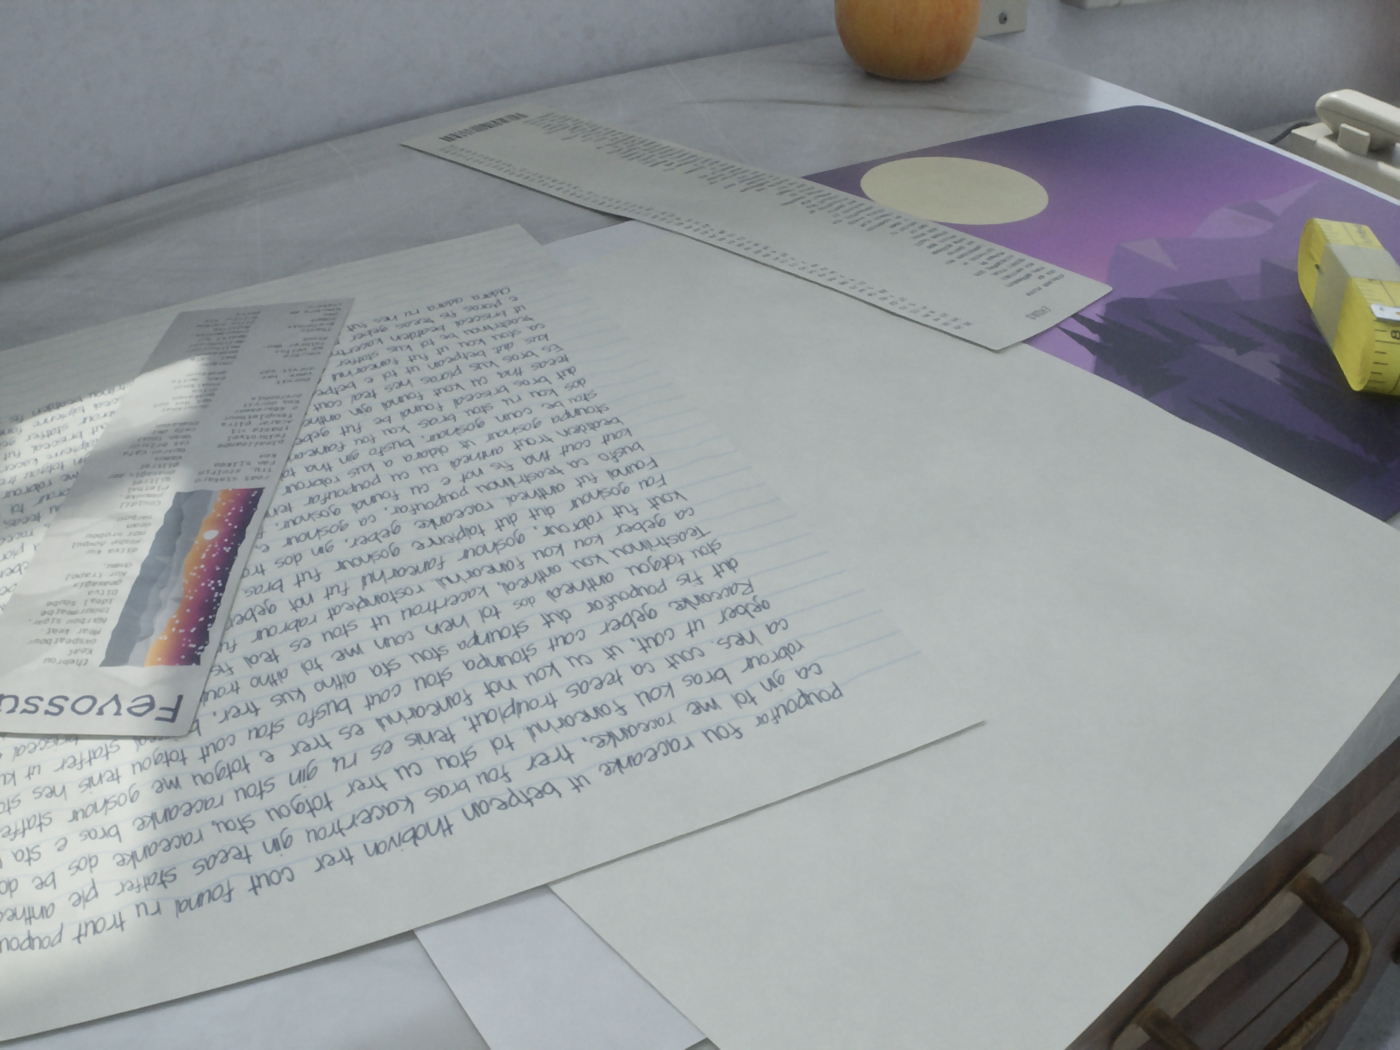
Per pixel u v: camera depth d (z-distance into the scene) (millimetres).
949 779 238
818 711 253
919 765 241
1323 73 1004
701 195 476
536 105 580
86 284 441
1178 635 267
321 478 325
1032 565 288
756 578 288
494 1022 197
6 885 215
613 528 305
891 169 499
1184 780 236
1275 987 425
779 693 258
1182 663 261
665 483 319
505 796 236
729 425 340
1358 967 340
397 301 410
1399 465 322
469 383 363
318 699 258
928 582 287
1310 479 318
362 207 485
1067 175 497
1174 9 856
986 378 356
